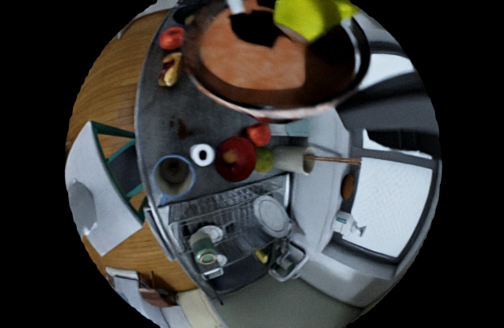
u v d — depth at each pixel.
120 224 0.199
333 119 0.320
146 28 0.365
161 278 0.844
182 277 1.024
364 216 0.325
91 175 0.135
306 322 0.179
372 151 0.289
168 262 0.933
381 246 0.231
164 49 0.183
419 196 0.120
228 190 0.353
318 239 0.413
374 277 0.152
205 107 0.291
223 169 0.322
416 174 0.143
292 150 0.352
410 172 0.167
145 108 0.204
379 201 0.276
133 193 0.652
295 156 0.333
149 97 0.204
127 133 0.429
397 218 0.198
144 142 0.218
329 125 0.336
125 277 0.450
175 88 0.237
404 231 0.151
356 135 0.351
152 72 0.189
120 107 0.576
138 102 0.186
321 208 0.399
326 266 0.367
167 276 0.901
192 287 1.102
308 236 0.458
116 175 0.500
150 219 0.263
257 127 0.319
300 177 0.469
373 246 0.265
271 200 0.348
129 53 0.419
